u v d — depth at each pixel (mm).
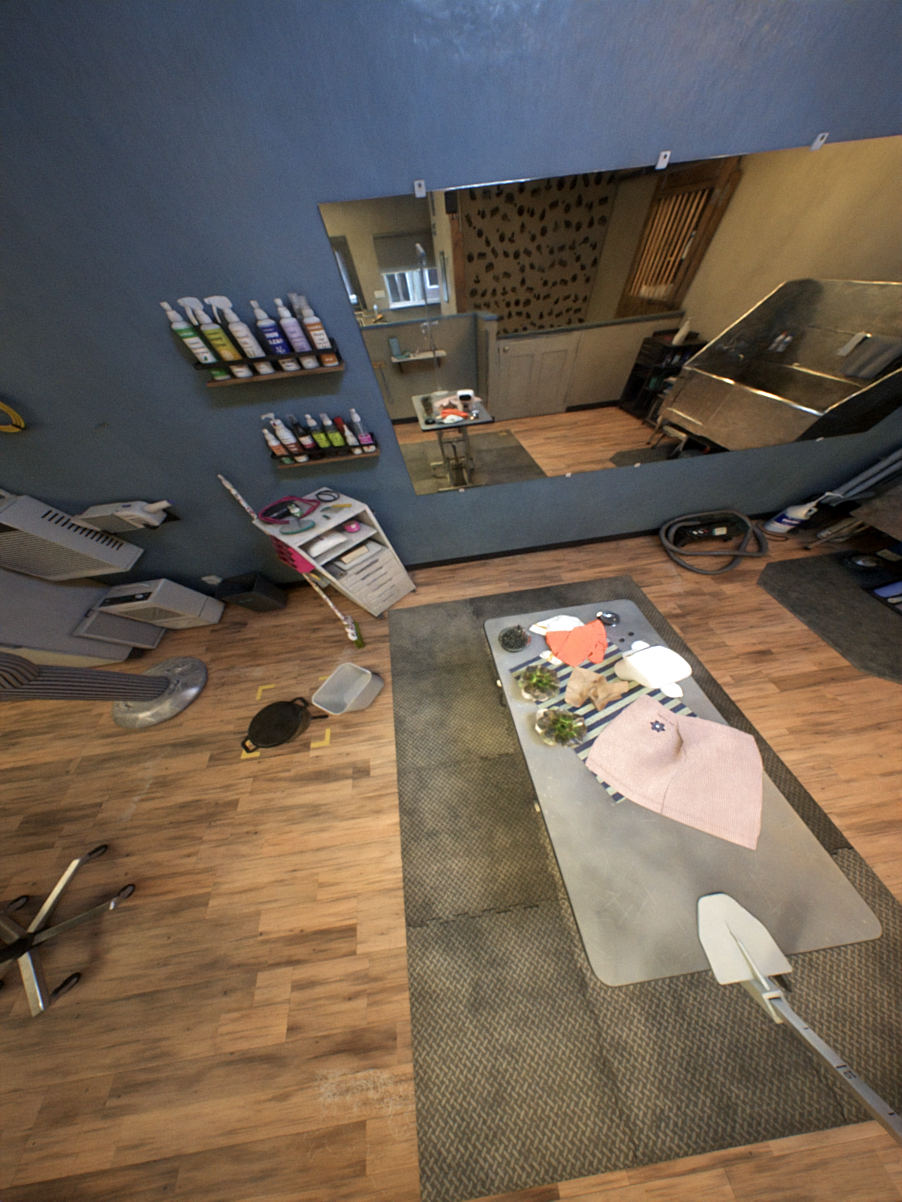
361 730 1523
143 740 1578
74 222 622
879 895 1020
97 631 1694
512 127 595
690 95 591
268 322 768
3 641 1373
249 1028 950
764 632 1698
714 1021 886
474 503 1648
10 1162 835
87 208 609
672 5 510
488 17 497
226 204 629
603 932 520
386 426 1148
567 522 1965
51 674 1262
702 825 599
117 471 1156
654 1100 814
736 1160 758
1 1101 899
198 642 1974
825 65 582
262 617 2072
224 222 650
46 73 487
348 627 1796
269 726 1327
